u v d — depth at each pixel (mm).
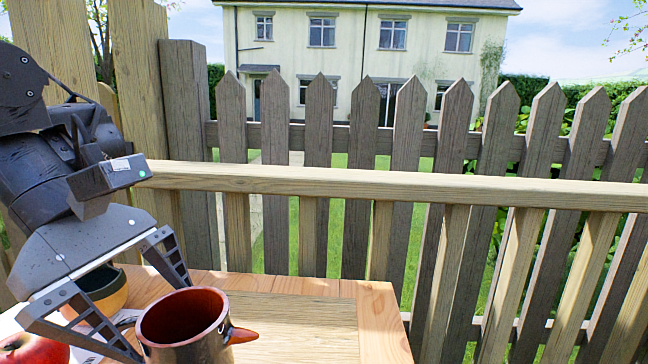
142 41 657
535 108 706
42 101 234
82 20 447
